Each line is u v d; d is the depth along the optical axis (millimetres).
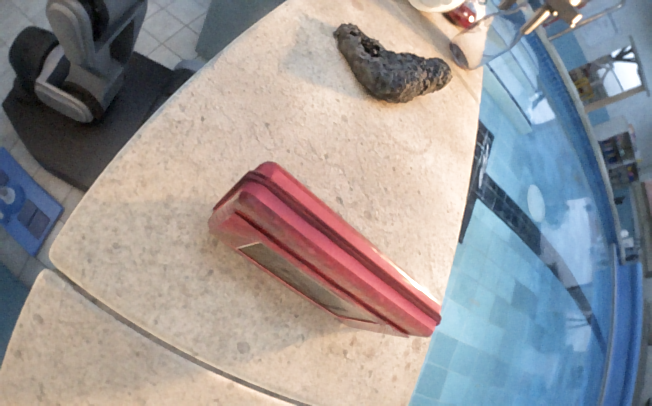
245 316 167
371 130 261
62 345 105
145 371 127
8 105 499
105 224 134
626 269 2649
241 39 207
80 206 128
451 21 450
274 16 229
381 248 237
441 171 309
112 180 140
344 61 263
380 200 248
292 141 212
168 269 149
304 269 129
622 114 3682
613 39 2855
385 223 245
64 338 106
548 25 3438
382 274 128
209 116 181
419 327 138
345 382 192
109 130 691
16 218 568
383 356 215
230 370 155
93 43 347
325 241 117
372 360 209
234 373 156
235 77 197
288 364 174
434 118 326
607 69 4327
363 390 199
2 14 537
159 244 149
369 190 243
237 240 145
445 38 409
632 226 3877
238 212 116
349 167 237
